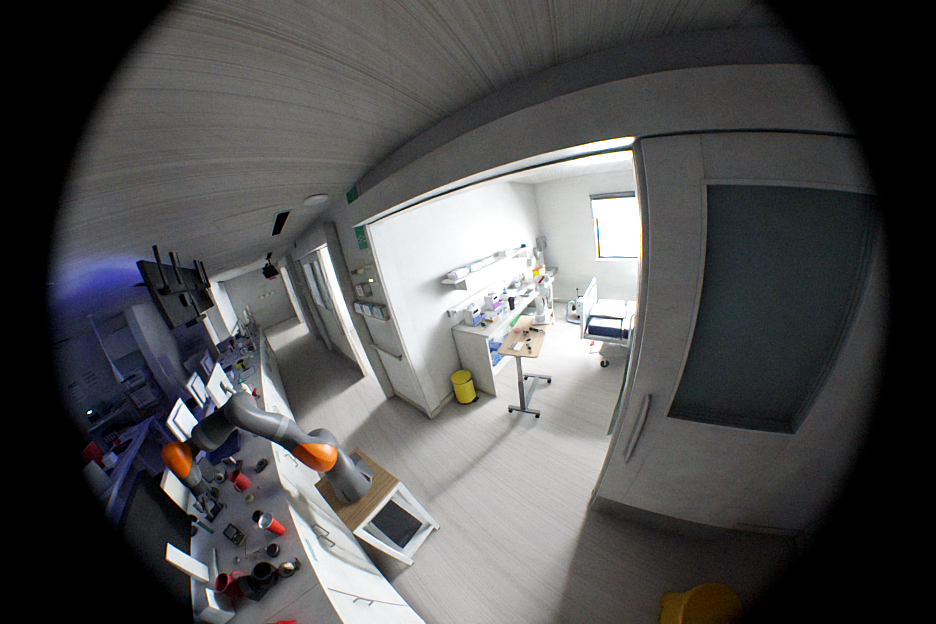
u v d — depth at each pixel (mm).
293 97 451
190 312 1254
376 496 902
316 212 2212
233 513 541
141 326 1841
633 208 3180
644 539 820
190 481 380
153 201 440
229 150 520
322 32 271
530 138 644
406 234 2083
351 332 5568
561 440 1844
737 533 504
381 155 1240
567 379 2614
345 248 2239
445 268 2516
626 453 853
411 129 988
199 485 409
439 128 993
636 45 382
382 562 998
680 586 443
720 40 212
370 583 652
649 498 827
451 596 776
